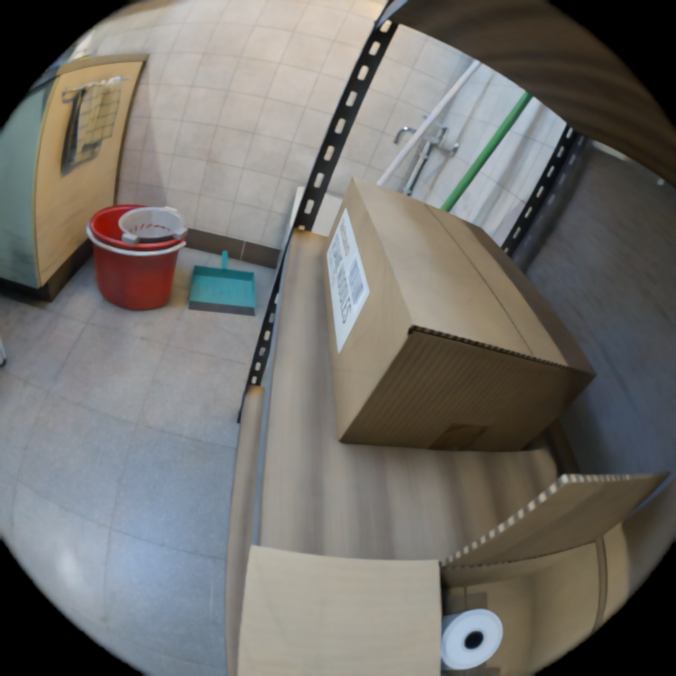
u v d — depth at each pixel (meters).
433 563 0.132
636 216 0.344
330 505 0.240
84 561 0.425
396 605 0.112
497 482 0.307
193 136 1.080
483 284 0.309
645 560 0.100
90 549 0.459
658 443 0.257
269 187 1.257
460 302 0.257
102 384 0.785
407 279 0.252
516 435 0.322
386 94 1.026
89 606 0.330
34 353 0.726
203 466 0.750
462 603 0.189
